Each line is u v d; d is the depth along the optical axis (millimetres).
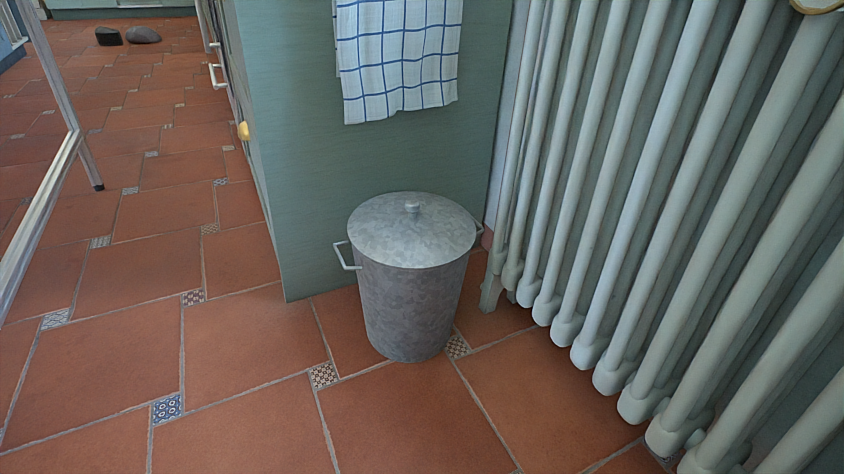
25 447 763
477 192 1191
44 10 4207
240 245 1276
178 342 968
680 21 546
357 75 805
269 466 749
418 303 820
